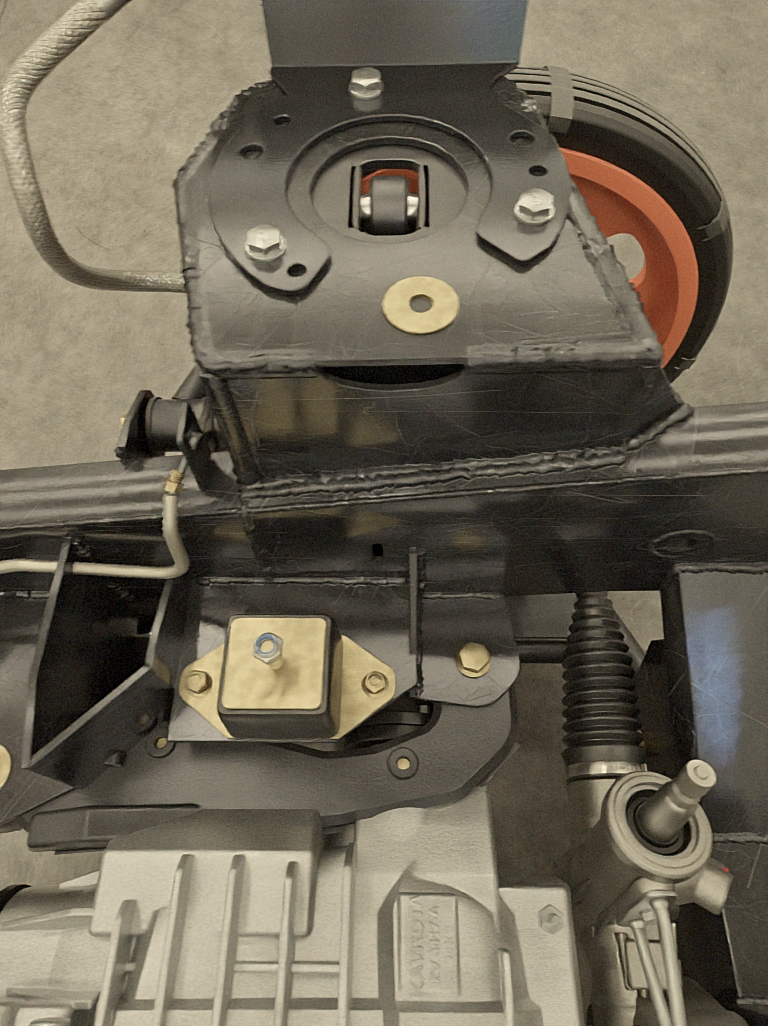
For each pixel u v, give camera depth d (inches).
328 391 17.18
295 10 20.34
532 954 20.86
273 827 21.75
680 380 47.44
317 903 20.87
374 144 20.00
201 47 66.68
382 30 20.56
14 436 46.58
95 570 22.08
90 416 47.21
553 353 16.02
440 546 22.17
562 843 34.53
